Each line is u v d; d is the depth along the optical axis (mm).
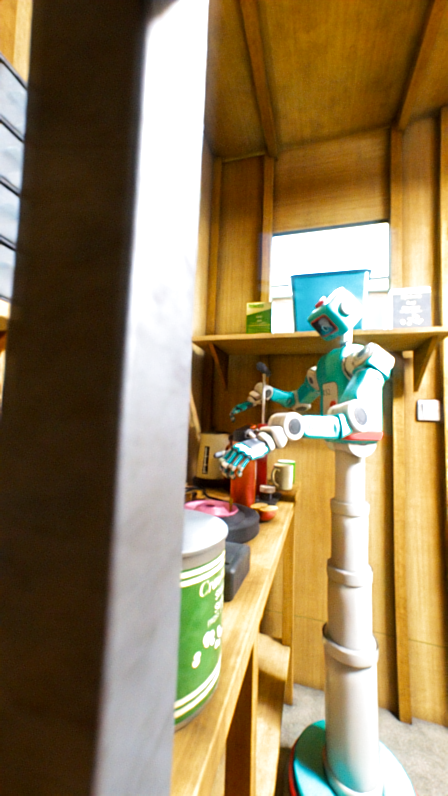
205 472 1275
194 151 84
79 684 52
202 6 88
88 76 64
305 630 1435
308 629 1432
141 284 60
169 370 71
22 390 61
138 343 59
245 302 1658
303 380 1541
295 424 653
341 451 999
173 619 74
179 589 77
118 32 63
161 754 70
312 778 931
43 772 52
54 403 59
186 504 781
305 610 1443
